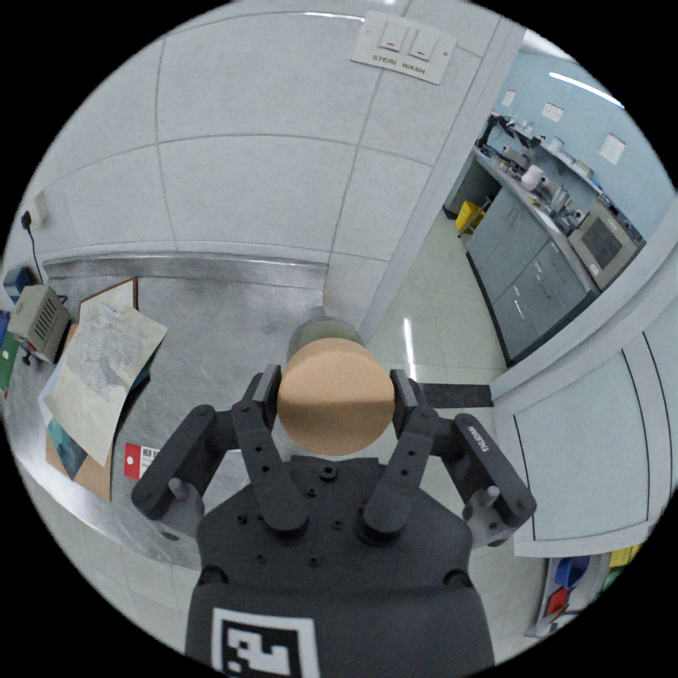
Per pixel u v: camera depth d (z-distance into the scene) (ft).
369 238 1.398
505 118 4.609
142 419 0.986
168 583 1.788
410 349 4.947
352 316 2.024
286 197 1.150
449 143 0.883
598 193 3.202
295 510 0.188
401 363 4.739
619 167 2.447
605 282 2.858
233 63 0.499
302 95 0.704
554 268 3.834
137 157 0.749
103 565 1.307
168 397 1.089
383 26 0.396
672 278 1.041
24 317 0.581
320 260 1.532
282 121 0.803
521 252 4.746
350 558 0.169
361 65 0.589
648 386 1.500
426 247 6.898
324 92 0.700
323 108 0.767
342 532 0.194
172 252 1.312
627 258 2.282
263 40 0.427
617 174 2.618
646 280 1.563
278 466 0.240
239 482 0.990
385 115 0.798
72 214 0.823
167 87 0.485
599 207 2.687
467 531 0.190
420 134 0.867
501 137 6.837
